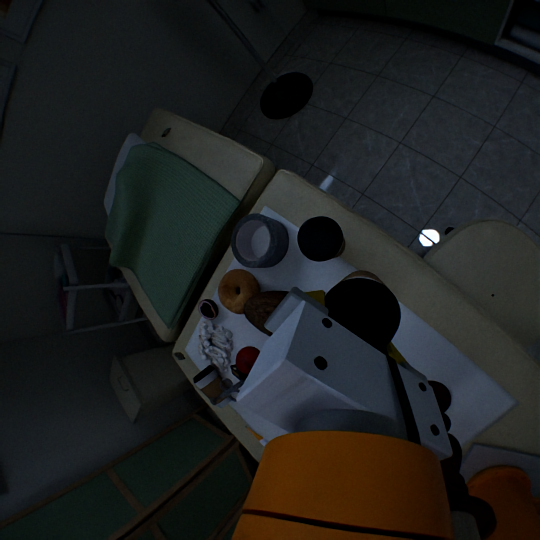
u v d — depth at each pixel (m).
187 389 1.536
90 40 0.500
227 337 0.508
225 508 0.933
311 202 0.399
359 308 0.155
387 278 0.340
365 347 0.111
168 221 0.577
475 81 0.659
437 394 0.285
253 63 1.069
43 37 0.379
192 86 0.958
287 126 1.152
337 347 0.098
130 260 0.666
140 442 1.100
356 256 0.364
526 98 0.555
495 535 0.139
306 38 1.050
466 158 0.739
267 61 1.111
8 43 0.311
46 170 0.715
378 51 0.859
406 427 0.070
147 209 0.606
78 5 0.377
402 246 0.332
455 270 0.422
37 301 1.031
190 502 0.804
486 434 0.250
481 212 0.730
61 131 0.665
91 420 1.012
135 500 0.676
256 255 0.459
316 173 1.086
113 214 0.660
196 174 0.525
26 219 0.757
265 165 0.460
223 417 0.537
